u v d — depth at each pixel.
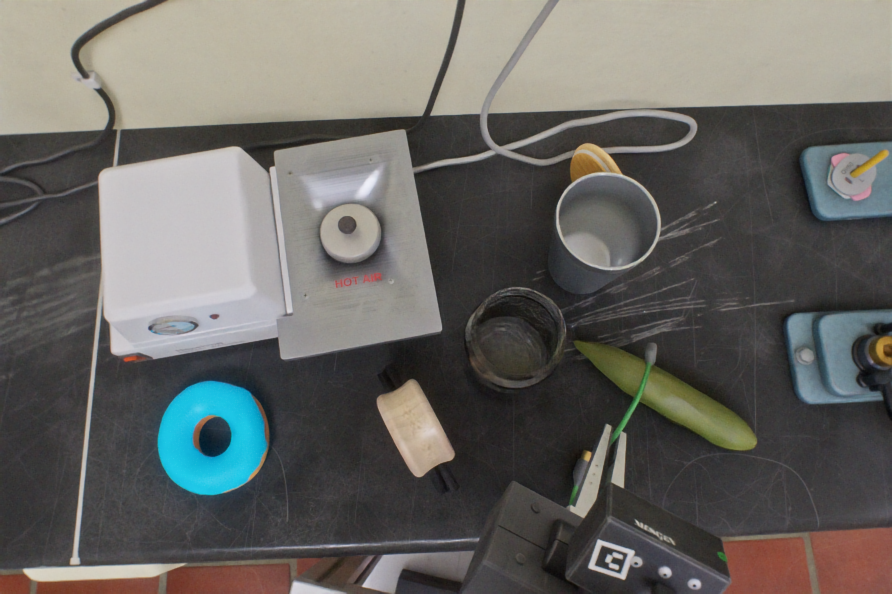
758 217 0.632
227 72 0.570
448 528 0.552
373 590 0.582
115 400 0.580
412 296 0.514
